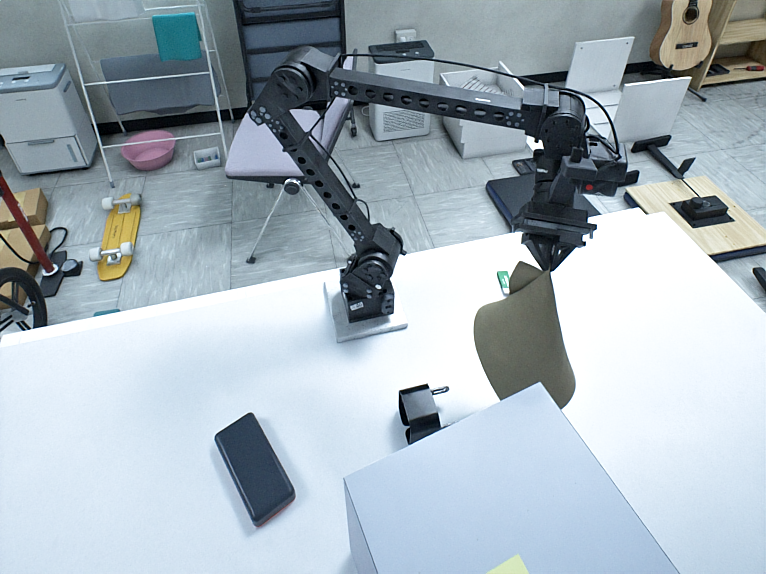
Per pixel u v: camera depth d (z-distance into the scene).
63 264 2.245
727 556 0.751
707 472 0.840
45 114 2.559
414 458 0.627
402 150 2.934
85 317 2.065
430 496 0.595
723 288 1.132
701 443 0.876
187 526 0.787
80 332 1.056
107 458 0.865
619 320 1.070
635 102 2.817
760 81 3.525
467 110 0.739
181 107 2.923
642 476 0.837
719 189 2.546
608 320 1.070
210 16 2.797
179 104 2.857
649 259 1.199
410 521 0.575
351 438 0.887
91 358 1.010
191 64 2.743
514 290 0.798
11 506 0.809
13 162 2.865
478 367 0.989
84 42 2.741
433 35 3.138
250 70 2.787
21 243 2.285
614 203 2.573
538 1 3.151
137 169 2.811
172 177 2.756
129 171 2.798
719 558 0.750
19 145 2.627
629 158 2.860
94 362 1.003
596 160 0.719
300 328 1.060
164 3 2.709
